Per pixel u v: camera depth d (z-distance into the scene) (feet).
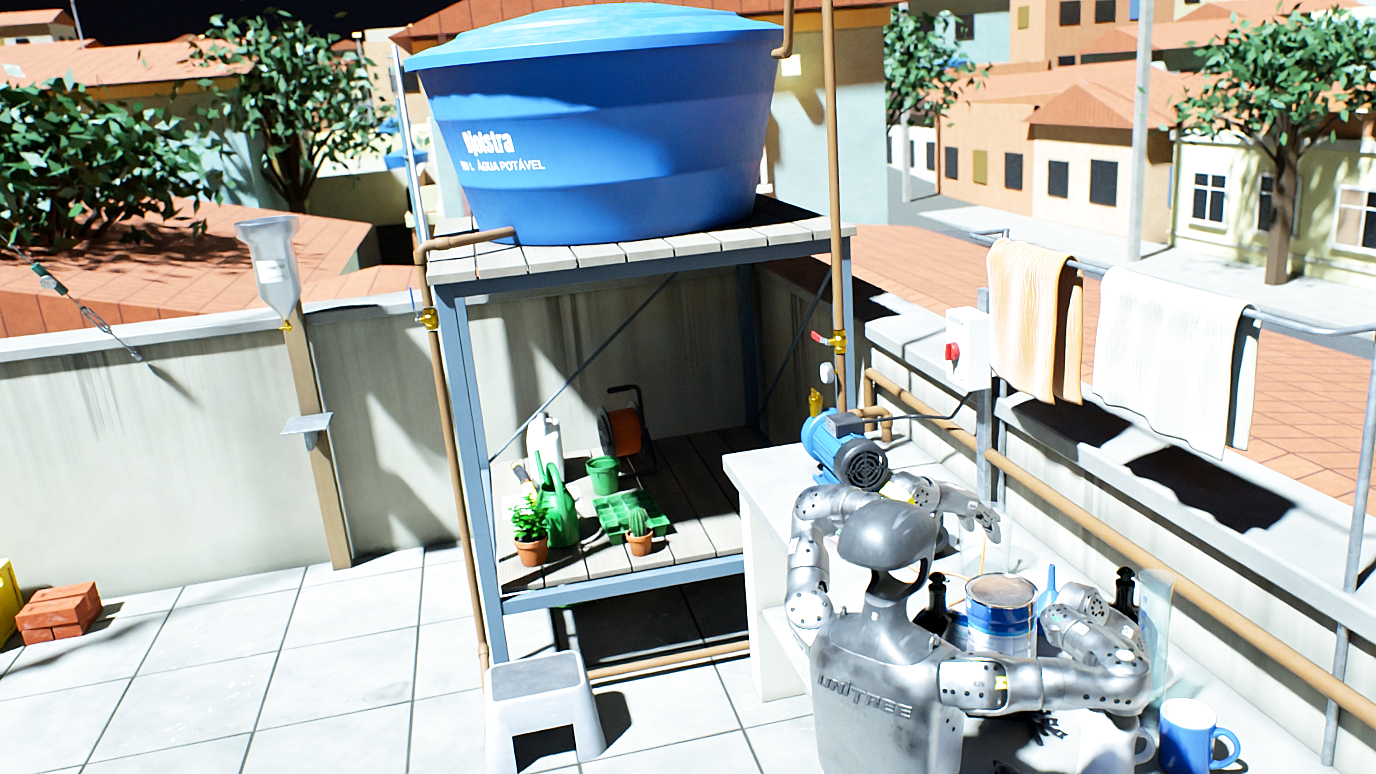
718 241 9.685
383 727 10.457
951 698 4.331
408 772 9.744
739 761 9.497
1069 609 4.718
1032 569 7.244
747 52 9.846
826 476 8.999
